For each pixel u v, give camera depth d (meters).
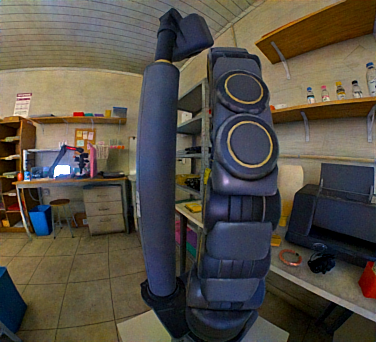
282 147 0.696
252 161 0.090
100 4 0.464
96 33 0.787
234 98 0.097
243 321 0.085
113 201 1.453
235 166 0.094
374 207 0.109
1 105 0.643
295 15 0.339
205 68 1.284
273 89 0.680
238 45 0.830
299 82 0.512
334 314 0.237
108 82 1.622
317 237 0.233
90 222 1.298
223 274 0.096
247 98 0.093
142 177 0.141
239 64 0.103
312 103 0.373
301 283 0.162
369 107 0.186
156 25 0.872
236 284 0.093
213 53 0.111
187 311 0.120
